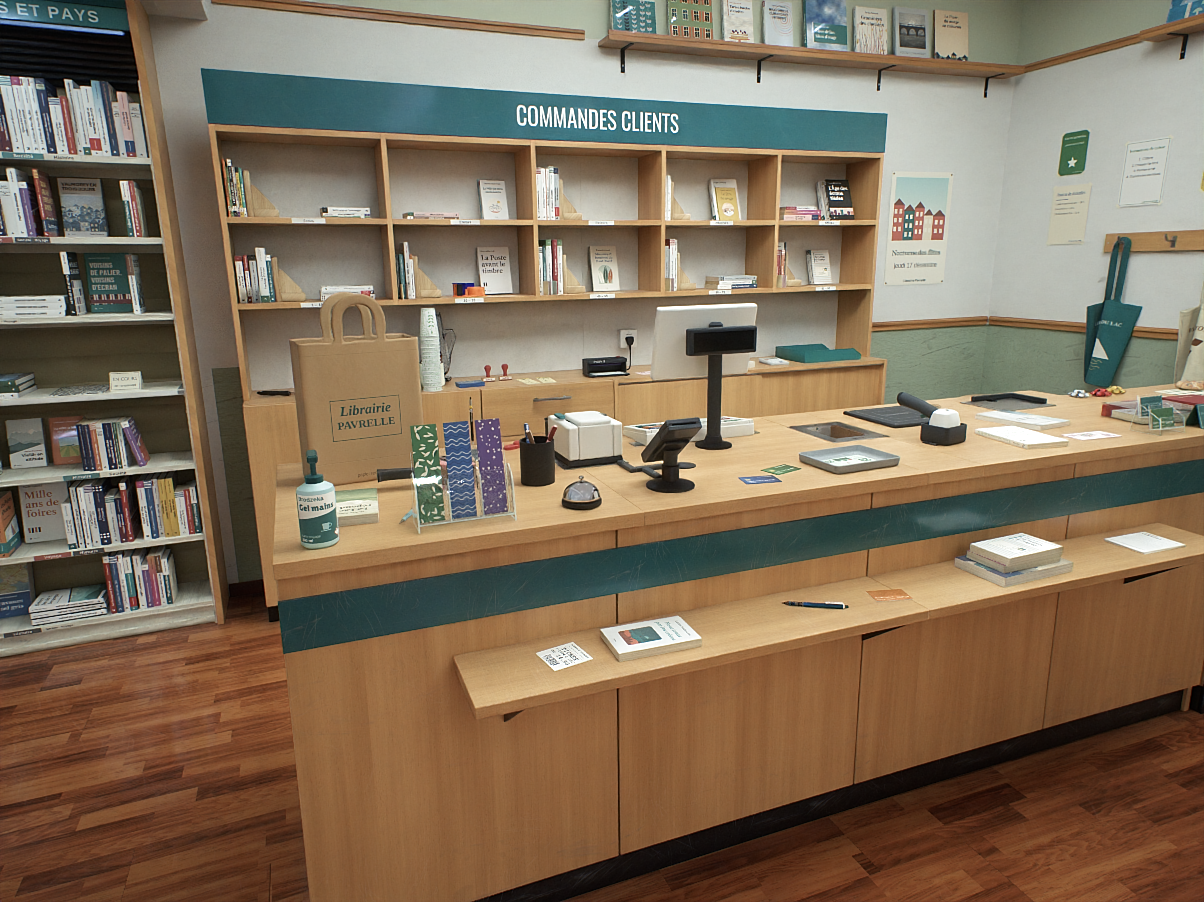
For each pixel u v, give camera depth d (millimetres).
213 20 2985
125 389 2945
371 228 3321
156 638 3072
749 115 3561
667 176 3535
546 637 1600
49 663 2901
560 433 1958
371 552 1402
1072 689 2257
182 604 3134
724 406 3696
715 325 2045
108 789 2205
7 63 2720
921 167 4294
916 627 1982
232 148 3079
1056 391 4326
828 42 3863
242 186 2944
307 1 3073
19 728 2504
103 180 2949
